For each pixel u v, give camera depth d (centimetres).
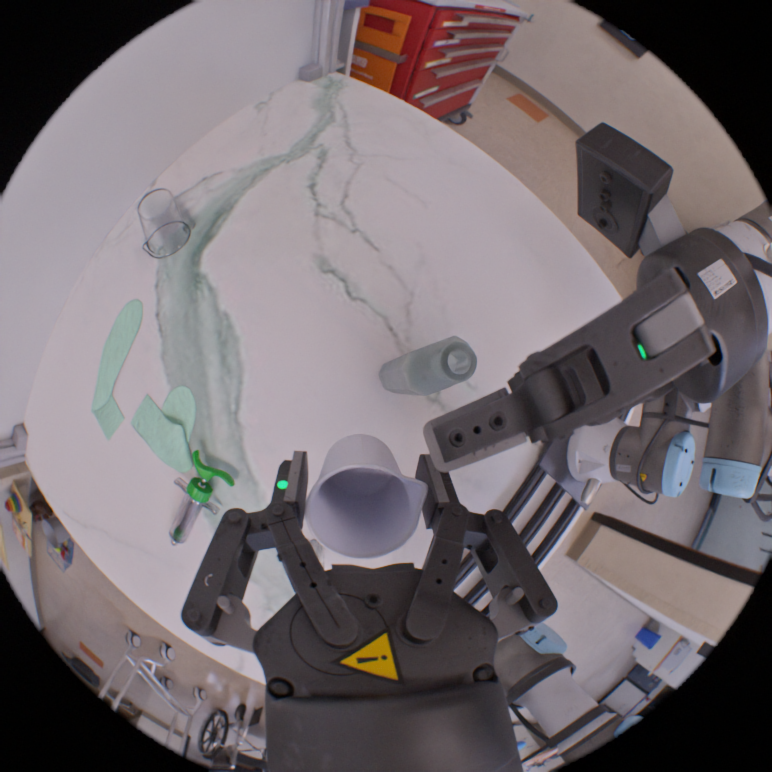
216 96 27.9
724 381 5.6
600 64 62.1
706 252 5.4
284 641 6.3
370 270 39.6
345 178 39.2
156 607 31.7
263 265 37.2
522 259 43.9
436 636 6.5
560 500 44.6
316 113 38.4
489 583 10.6
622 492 135.7
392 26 37.9
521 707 16.4
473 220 42.6
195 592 6.9
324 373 38.4
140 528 32.6
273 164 37.3
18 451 23.2
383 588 8.7
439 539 10.3
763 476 5.9
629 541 96.5
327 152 38.8
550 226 45.5
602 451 35.5
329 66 36.6
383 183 40.2
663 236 7.9
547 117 136.6
